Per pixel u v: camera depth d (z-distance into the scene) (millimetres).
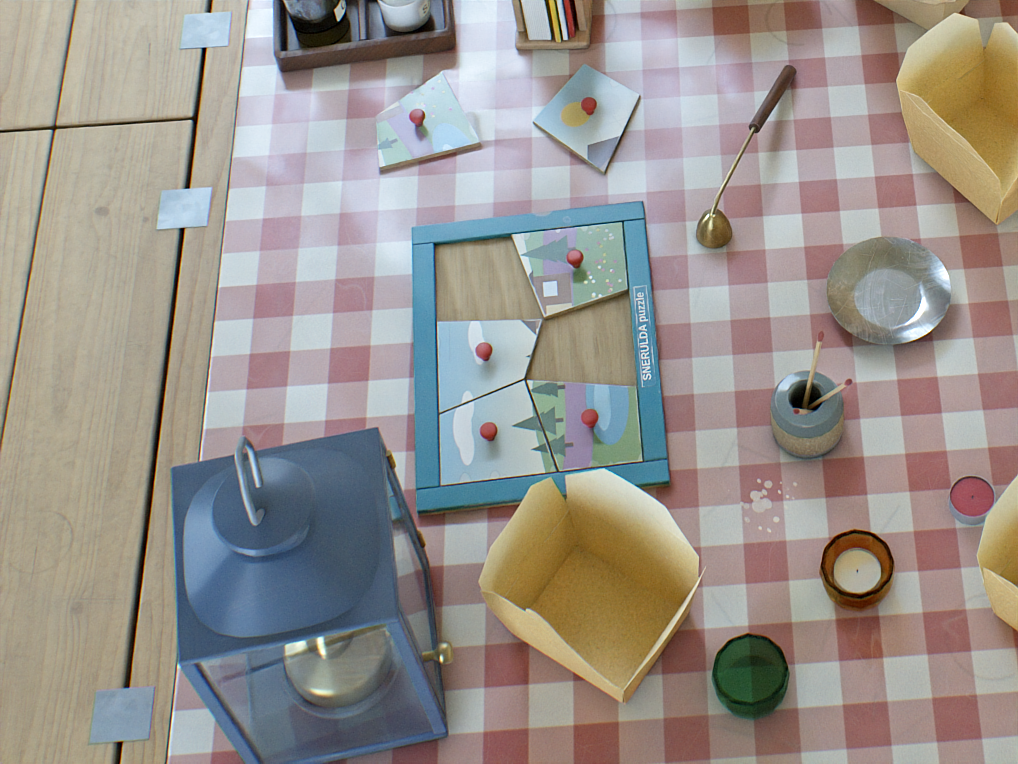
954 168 1917
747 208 1943
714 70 2037
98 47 2446
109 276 2262
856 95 2017
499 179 1967
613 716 1663
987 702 1665
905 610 1711
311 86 2034
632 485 1641
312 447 1541
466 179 1967
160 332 2220
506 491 1768
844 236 1923
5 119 2388
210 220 2302
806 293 1888
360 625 1460
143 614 2036
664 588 1710
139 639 2021
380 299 1892
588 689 1677
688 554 1648
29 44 2451
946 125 1841
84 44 2449
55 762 1952
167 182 2333
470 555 1746
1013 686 1672
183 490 1522
